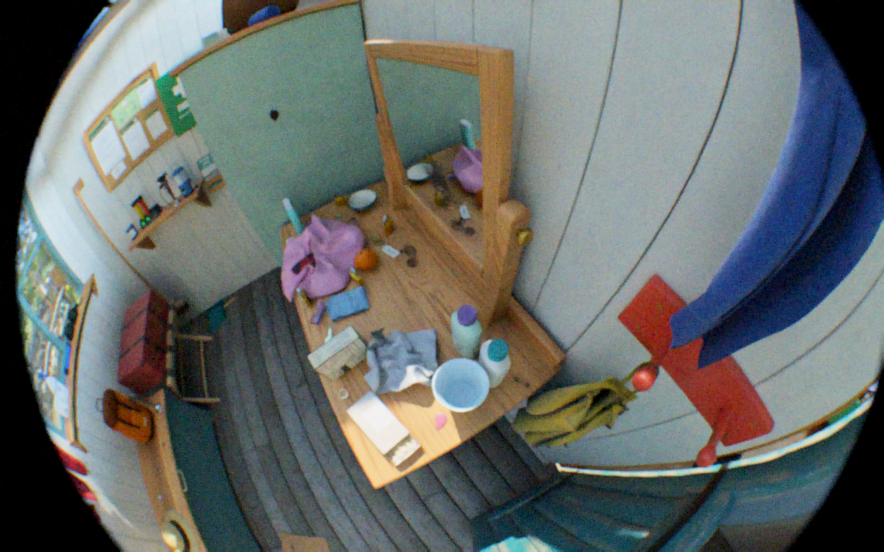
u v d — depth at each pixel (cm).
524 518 62.8
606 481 55.1
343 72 59.3
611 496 45.4
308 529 75.6
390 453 41.0
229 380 122.3
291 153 67.5
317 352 44.5
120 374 53.9
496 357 37.9
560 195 33.3
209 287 146.4
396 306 60.6
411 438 42.3
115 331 67.9
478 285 63.7
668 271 23.4
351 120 71.9
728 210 14.7
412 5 33.8
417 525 83.8
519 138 34.3
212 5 42.4
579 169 28.4
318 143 70.8
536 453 102.1
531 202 39.1
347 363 48.7
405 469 39.3
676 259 21.9
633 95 17.8
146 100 49.8
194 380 117.9
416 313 59.5
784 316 8.3
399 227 76.5
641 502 33.3
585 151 26.4
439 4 29.2
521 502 79.5
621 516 33.2
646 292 25.4
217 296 155.3
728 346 14.3
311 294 61.6
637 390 21.2
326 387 48.7
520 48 24.8
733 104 10.0
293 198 77.8
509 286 47.8
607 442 47.6
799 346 9.2
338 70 58.1
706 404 20.4
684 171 17.3
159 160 76.5
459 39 31.5
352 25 49.8
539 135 30.9
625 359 34.7
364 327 57.4
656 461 33.5
